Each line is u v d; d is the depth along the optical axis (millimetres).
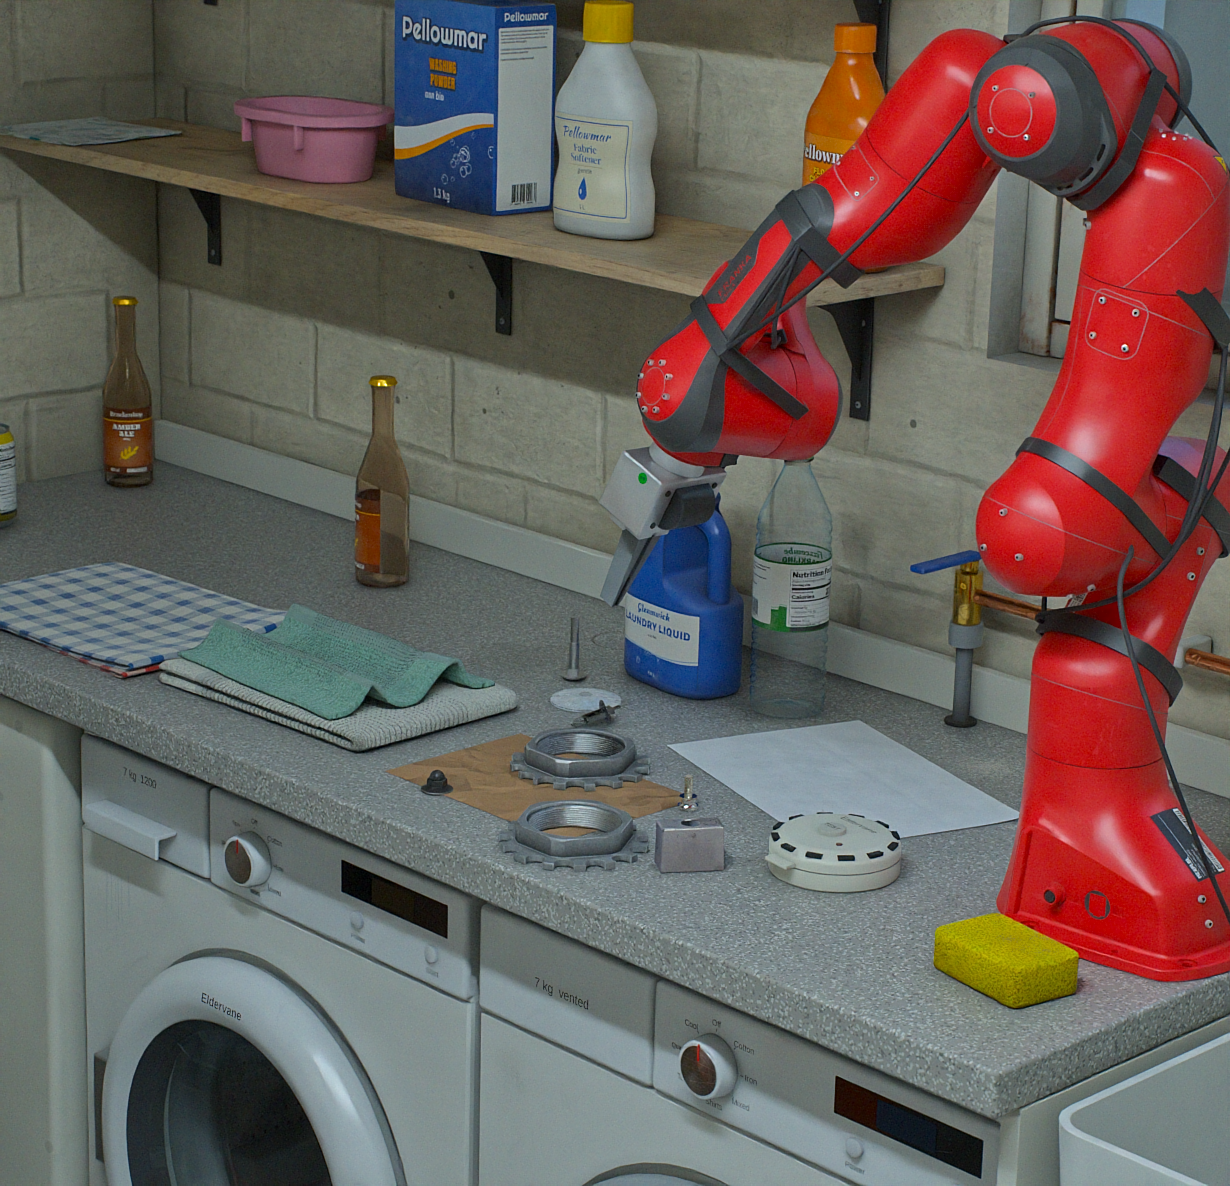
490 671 3131
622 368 3321
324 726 2899
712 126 3161
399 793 2777
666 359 2550
